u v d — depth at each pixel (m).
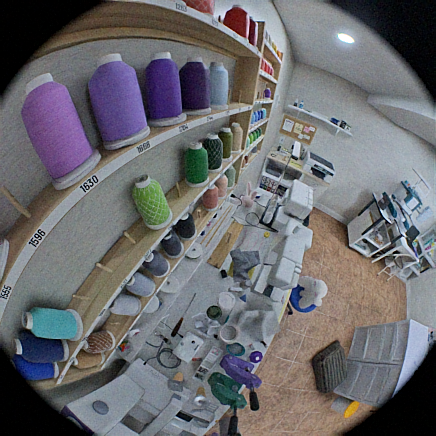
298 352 0.950
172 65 0.101
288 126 1.547
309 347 0.966
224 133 0.353
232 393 0.308
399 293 1.084
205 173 0.324
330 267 1.552
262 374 0.837
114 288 0.191
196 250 0.591
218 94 0.212
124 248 0.238
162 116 0.152
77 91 0.066
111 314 0.287
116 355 0.374
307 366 0.823
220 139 0.331
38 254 0.095
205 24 0.067
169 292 0.462
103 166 0.105
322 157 1.585
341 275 1.470
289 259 0.560
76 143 0.073
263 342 0.542
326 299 1.293
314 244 1.768
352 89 0.682
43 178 0.083
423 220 0.568
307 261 1.611
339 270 1.518
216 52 0.181
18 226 0.053
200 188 0.344
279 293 0.641
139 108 0.108
